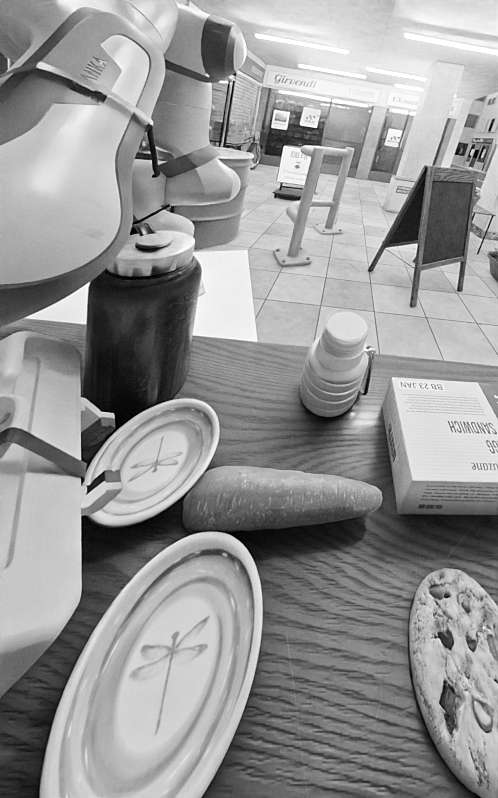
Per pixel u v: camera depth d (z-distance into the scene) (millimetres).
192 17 353
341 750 143
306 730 147
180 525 212
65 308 510
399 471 254
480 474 241
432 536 228
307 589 192
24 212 104
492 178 3246
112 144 153
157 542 202
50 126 128
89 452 247
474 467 245
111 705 142
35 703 143
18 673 111
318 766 139
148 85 195
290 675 161
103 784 125
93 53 164
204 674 154
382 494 250
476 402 310
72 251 115
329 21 2960
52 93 135
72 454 177
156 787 126
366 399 338
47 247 107
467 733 148
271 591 189
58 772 123
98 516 198
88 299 242
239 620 171
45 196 111
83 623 167
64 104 138
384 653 172
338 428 300
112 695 145
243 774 135
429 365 407
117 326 239
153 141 425
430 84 3757
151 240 264
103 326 238
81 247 119
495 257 2182
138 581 174
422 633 177
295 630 175
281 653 167
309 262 1924
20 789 125
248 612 172
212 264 738
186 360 308
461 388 326
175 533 208
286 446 275
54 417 187
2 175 104
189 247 272
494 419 294
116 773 128
